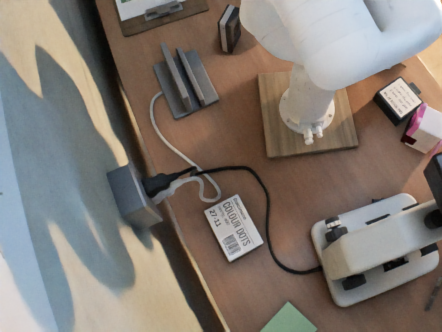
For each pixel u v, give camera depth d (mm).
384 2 473
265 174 859
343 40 388
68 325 212
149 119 872
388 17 472
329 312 725
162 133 861
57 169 338
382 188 889
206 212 764
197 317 693
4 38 326
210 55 993
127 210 520
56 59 516
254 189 836
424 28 448
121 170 548
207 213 763
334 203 851
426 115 900
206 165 843
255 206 816
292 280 747
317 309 724
